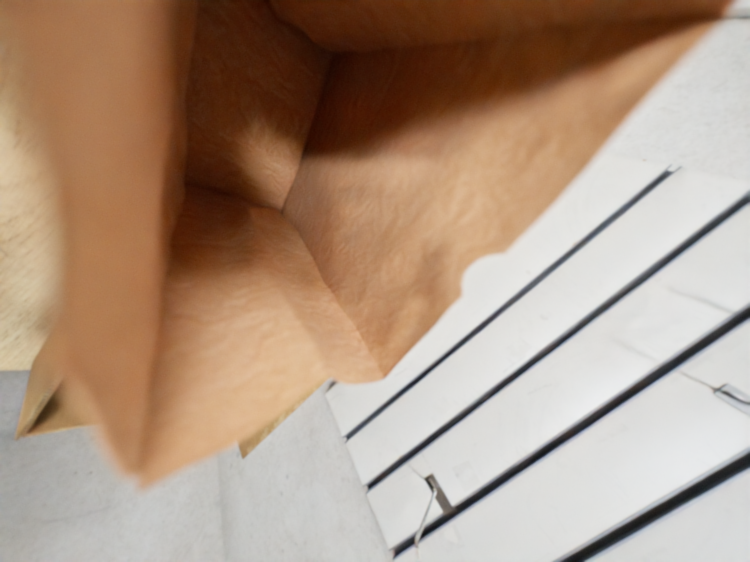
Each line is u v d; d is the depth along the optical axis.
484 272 0.467
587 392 0.327
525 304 0.408
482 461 0.360
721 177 0.337
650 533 0.260
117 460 0.058
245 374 0.125
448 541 0.346
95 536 0.454
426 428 0.418
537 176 0.115
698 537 0.244
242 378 0.123
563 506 0.300
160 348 0.120
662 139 0.407
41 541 0.411
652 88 0.083
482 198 0.136
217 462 0.696
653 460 0.277
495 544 0.320
